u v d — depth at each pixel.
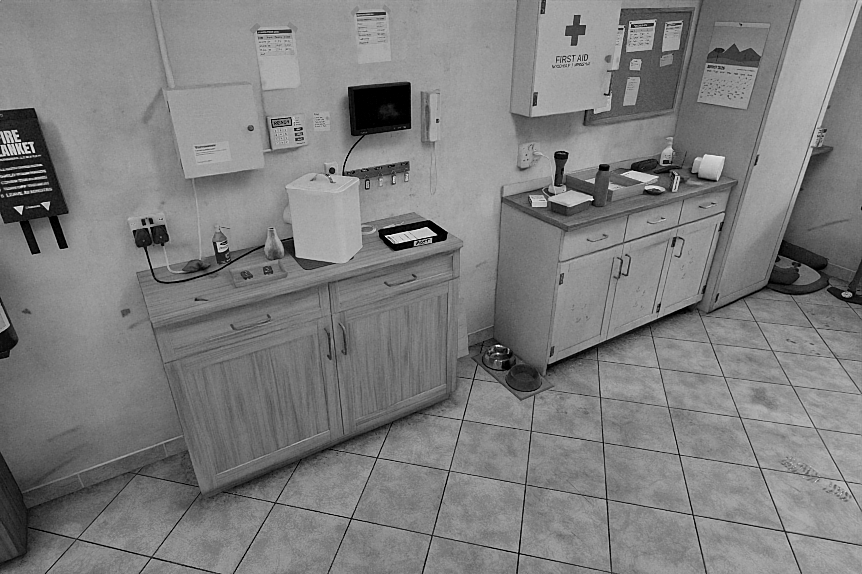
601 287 2.814
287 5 1.924
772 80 2.800
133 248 1.984
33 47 1.610
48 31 1.613
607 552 1.982
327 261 2.068
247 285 1.909
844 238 3.807
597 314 2.895
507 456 2.398
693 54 3.120
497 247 2.960
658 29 2.910
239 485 2.261
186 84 1.859
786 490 2.227
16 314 1.872
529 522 2.097
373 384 2.350
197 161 1.886
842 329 3.297
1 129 1.608
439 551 1.989
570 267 2.604
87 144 1.779
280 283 1.924
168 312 1.749
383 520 2.107
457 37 2.322
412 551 1.989
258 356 1.990
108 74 1.732
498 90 2.544
